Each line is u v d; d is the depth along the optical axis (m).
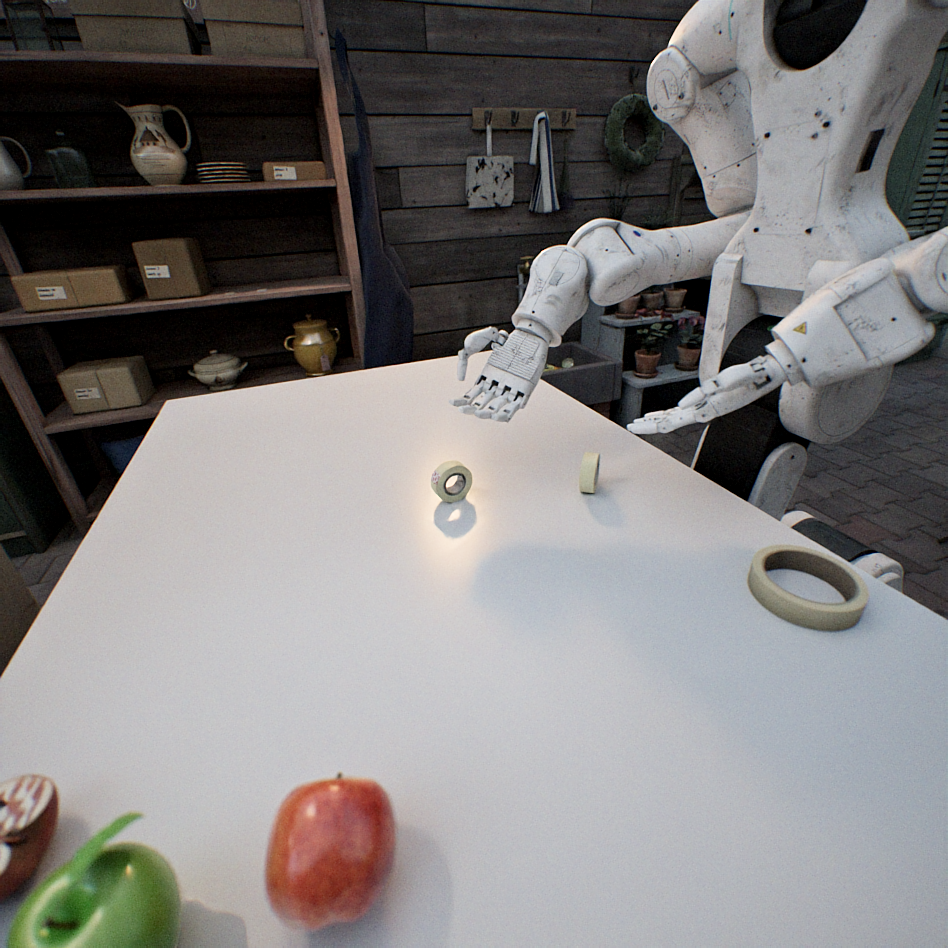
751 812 0.310
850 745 0.344
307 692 0.405
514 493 0.674
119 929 0.222
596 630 0.450
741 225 0.746
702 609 0.466
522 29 2.051
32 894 0.233
